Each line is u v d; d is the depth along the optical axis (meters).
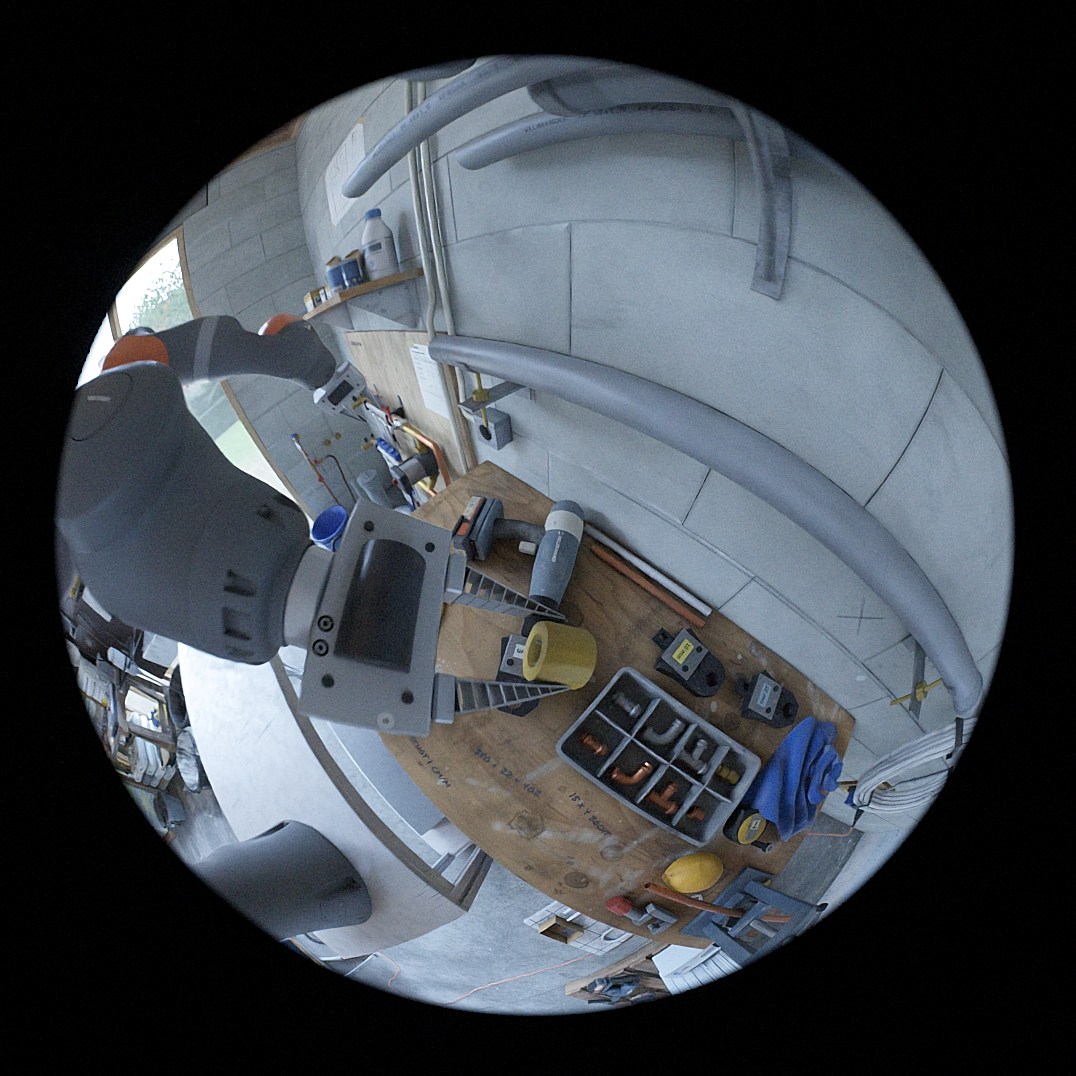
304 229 0.511
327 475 1.553
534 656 0.210
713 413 0.196
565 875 0.212
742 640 0.418
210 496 0.069
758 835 0.170
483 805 0.294
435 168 0.184
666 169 0.092
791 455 0.165
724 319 0.193
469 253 0.320
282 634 0.097
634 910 0.138
